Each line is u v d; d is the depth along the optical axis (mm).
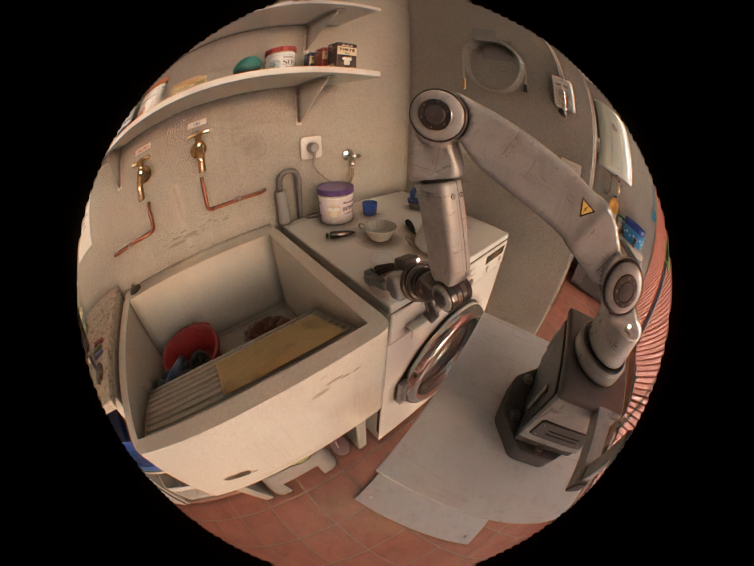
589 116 385
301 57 554
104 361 250
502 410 391
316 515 696
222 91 390
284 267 765
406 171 1151
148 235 517
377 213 919
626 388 862
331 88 702
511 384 441
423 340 729
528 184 216
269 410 348
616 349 198
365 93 793
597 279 208
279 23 363
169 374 454
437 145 248
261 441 372
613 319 203
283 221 833
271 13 240
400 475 339
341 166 917
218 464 317
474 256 696
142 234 513
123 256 476
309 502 750
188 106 383
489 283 925
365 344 435
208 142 546
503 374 501
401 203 1014
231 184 675
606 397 199
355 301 519
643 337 970
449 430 407
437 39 629
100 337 296
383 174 1072
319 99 704
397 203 1012
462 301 352
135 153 358
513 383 431
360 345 429
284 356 453
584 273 1837
